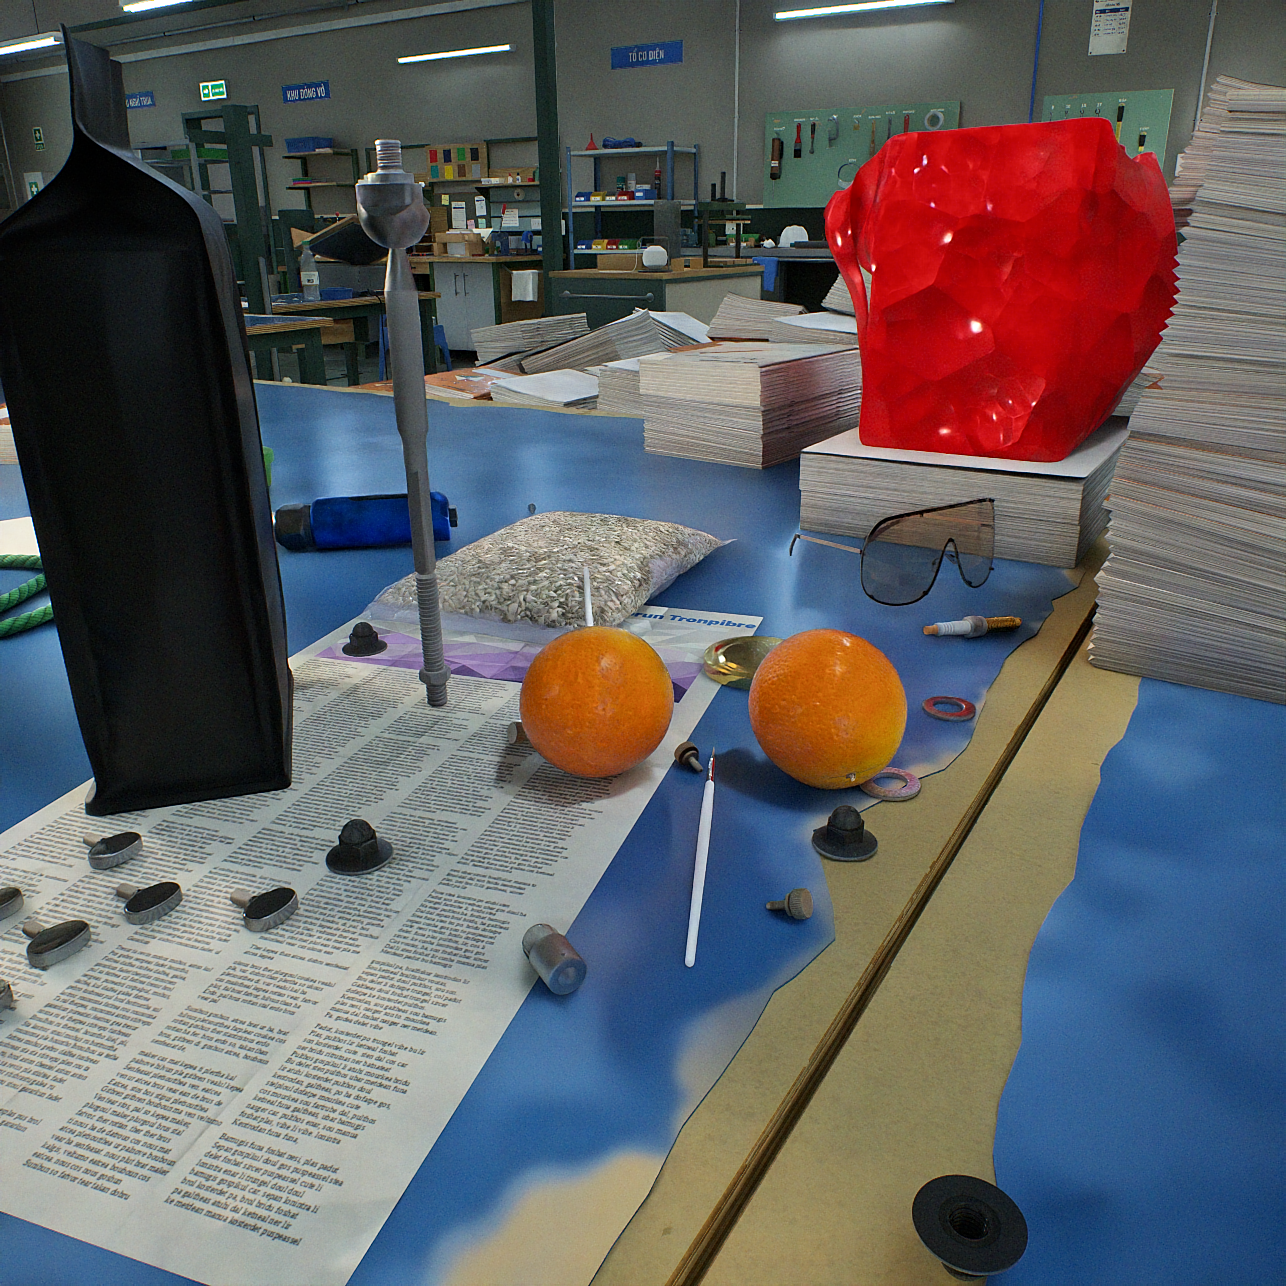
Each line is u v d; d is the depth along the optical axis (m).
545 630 0.703
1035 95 6.402
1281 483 0.564
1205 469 0.583
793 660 0.493
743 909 0.427
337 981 0.387
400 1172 0.308
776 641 0.675
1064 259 0.831
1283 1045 0.351
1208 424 0.576
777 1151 0.335
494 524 0.983
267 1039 0.359
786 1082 0.341
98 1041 0.358
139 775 0.503
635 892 0.438
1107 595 0.638
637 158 7.907
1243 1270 0.275
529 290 8.044
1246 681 0.609
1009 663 0.665
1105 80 6.185
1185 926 0.413
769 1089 0.339
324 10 8.973
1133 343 0.881
